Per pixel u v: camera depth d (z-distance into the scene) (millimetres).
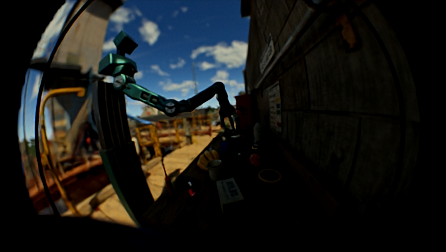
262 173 426
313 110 325
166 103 479
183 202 347
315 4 98
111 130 489
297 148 466
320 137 293
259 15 635
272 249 221
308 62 293
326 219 163
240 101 1670
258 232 210
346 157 178
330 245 135
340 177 190
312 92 312
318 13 123
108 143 465
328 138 252
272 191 350
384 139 72
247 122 1712
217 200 351
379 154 82
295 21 273
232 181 363
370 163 103
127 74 454
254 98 1791
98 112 412
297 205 261
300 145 436
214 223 256
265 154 648
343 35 111
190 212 300
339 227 138
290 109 518
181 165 2446
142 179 679
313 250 195
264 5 472
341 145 198
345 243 89
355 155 151
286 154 491
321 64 232
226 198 284
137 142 1944
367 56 78
